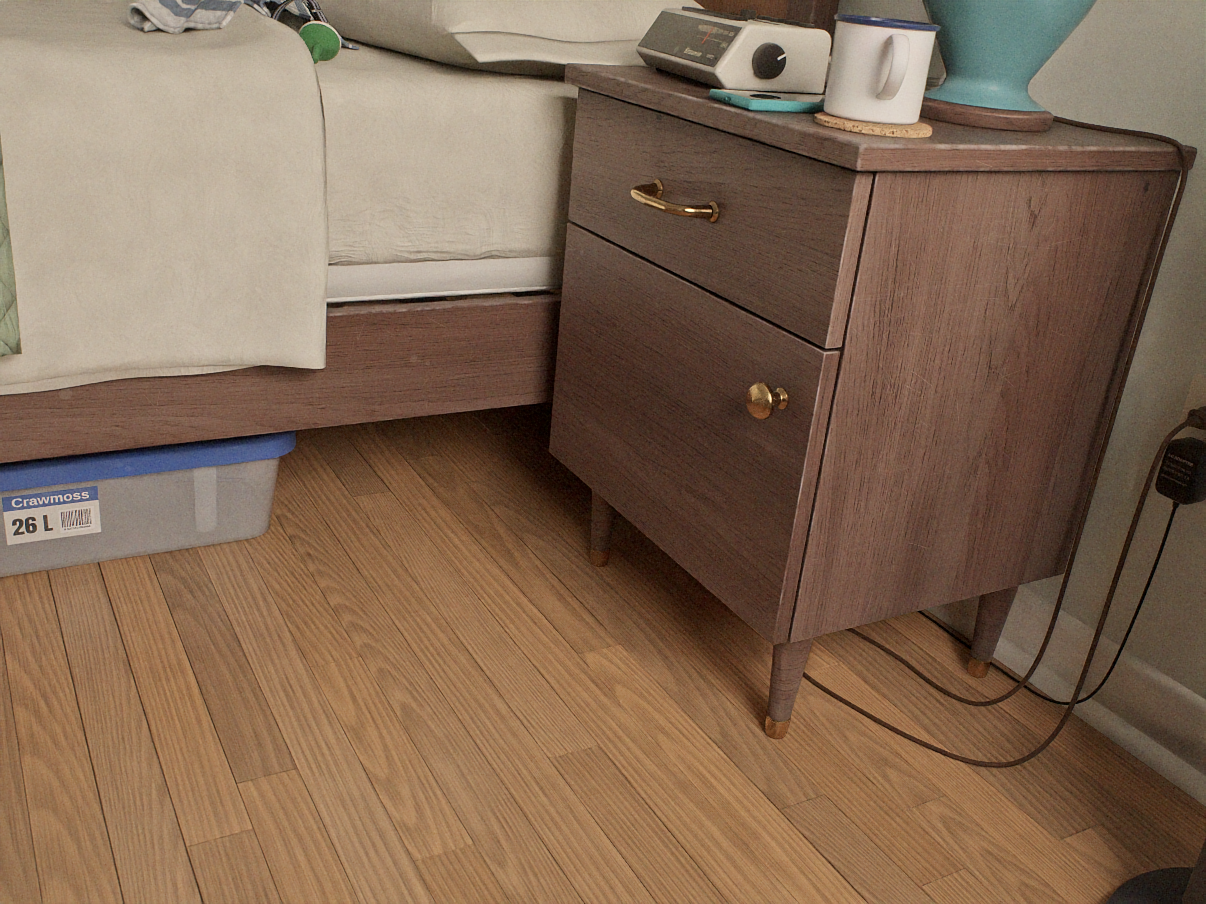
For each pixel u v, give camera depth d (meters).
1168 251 1.166
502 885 0.984
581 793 1.101
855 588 1.115
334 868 0.984
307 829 1.023
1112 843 1.107
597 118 1.253
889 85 0.926
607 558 1.507
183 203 1.188
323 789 1.072
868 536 1.093
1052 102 1.264
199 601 1.343
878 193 0.930
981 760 1.207
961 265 1.010
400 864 0.995
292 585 1.395
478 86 1.340
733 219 1.062
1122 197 1.081
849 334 0.977
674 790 1.117
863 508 1.074
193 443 1.386
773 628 1.085
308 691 1.206
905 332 1.009
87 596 1.330
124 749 1.096
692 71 1.168
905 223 0.958
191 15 1.478
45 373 1.177
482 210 1.392
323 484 1.653
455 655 1.292
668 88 1.125
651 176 1.174
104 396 1.224
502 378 1.458
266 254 1.230
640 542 1.582
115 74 1.135
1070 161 1.009
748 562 1.107
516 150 1.375
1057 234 1.056
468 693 1.229
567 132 1.399
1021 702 1.313
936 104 1.083
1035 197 1.022
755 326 1.052
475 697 1.224
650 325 1.210
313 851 0.999
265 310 1.246
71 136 1.116
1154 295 1.185
